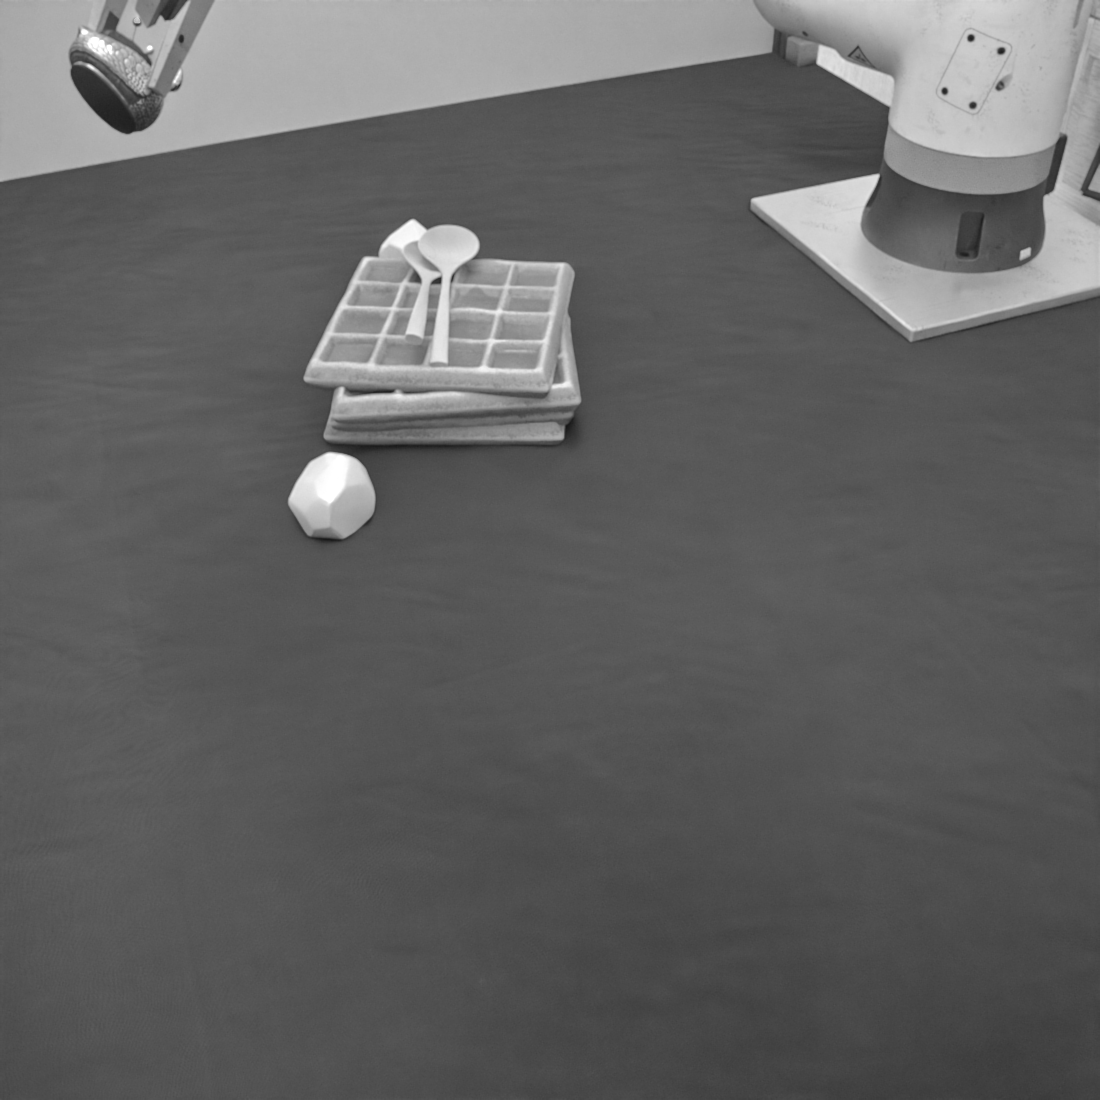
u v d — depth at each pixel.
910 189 0.945
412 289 0.857
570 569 0.710
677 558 0.715
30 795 0.590
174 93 1.187
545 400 0.777
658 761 0.598
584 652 0.657
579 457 0.795
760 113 1.257
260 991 0.507
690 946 0.519
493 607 0.686
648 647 0.659
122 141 1.197
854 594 0.687
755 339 0.905
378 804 0.582
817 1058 0.479
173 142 1.217
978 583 0.692
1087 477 0.766
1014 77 0.856
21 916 0.537
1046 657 0.645
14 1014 0.501
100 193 1.144
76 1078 0.479
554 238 1.043
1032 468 0.774
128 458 0.807
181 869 0.555
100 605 0.696
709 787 0.585
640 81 1.340
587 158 1.176
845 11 0.920
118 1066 0.483
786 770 0.591
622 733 0.612
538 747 0.607
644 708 0.625
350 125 1.260
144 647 0.668
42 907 0.541
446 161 1.179
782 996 0.500
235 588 0.704
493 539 0.733
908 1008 0.494
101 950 0.523
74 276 1.014
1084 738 0.601
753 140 1.202
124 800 0.587
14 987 0.510
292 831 0.570
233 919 0.534
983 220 0.934
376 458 0.800
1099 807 0.569
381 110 1.277
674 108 1.274
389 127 1.252
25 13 1.092
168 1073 0.480
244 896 0.543
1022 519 0.735
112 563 0.724
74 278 1.011
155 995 0.507
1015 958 0.510
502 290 0.848
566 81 1.335
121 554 0.731
